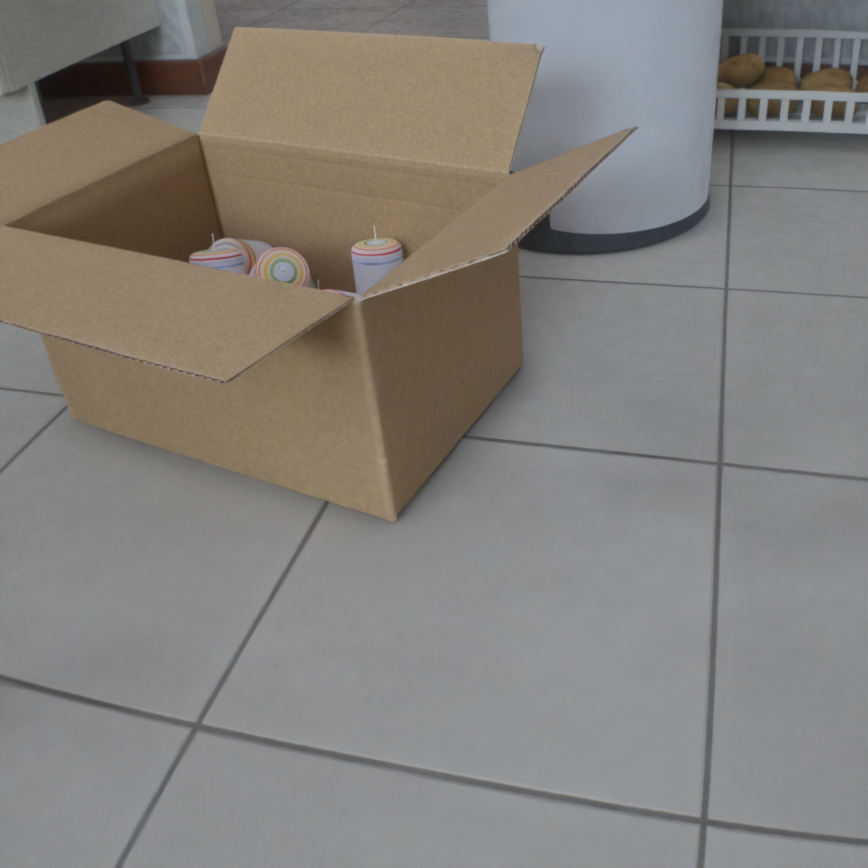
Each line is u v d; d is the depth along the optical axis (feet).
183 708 1.894
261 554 2.284
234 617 2.108
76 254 2.234
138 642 2.055
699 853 1.572
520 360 2.934
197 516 2.421
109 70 6.198
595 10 3.218
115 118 3.075
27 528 2.409
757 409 2.706
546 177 2.247
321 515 2.398
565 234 3.745
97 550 2.325
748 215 3.939
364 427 2.188
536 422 2.706
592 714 1.836
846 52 5.083
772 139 4.774
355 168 2.845
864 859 1.530
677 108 3.489
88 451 2.697
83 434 2.774
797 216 3.903
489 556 2.235
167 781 1.743
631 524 2.307
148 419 2.625
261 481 2.534
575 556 2.220
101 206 2.768
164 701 1.911
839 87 4.559
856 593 2.072
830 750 1.730
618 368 2.939
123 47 5.829
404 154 2.741
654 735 1.787
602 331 3.149
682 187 3.711
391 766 1.758
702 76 3.511
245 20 8.396
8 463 2.664
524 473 2.503
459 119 2.693
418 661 1.973
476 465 2.544
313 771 1.755
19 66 4.717
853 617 2.012
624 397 2.795
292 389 2.241
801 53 5.078
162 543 2.337
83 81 6.295
